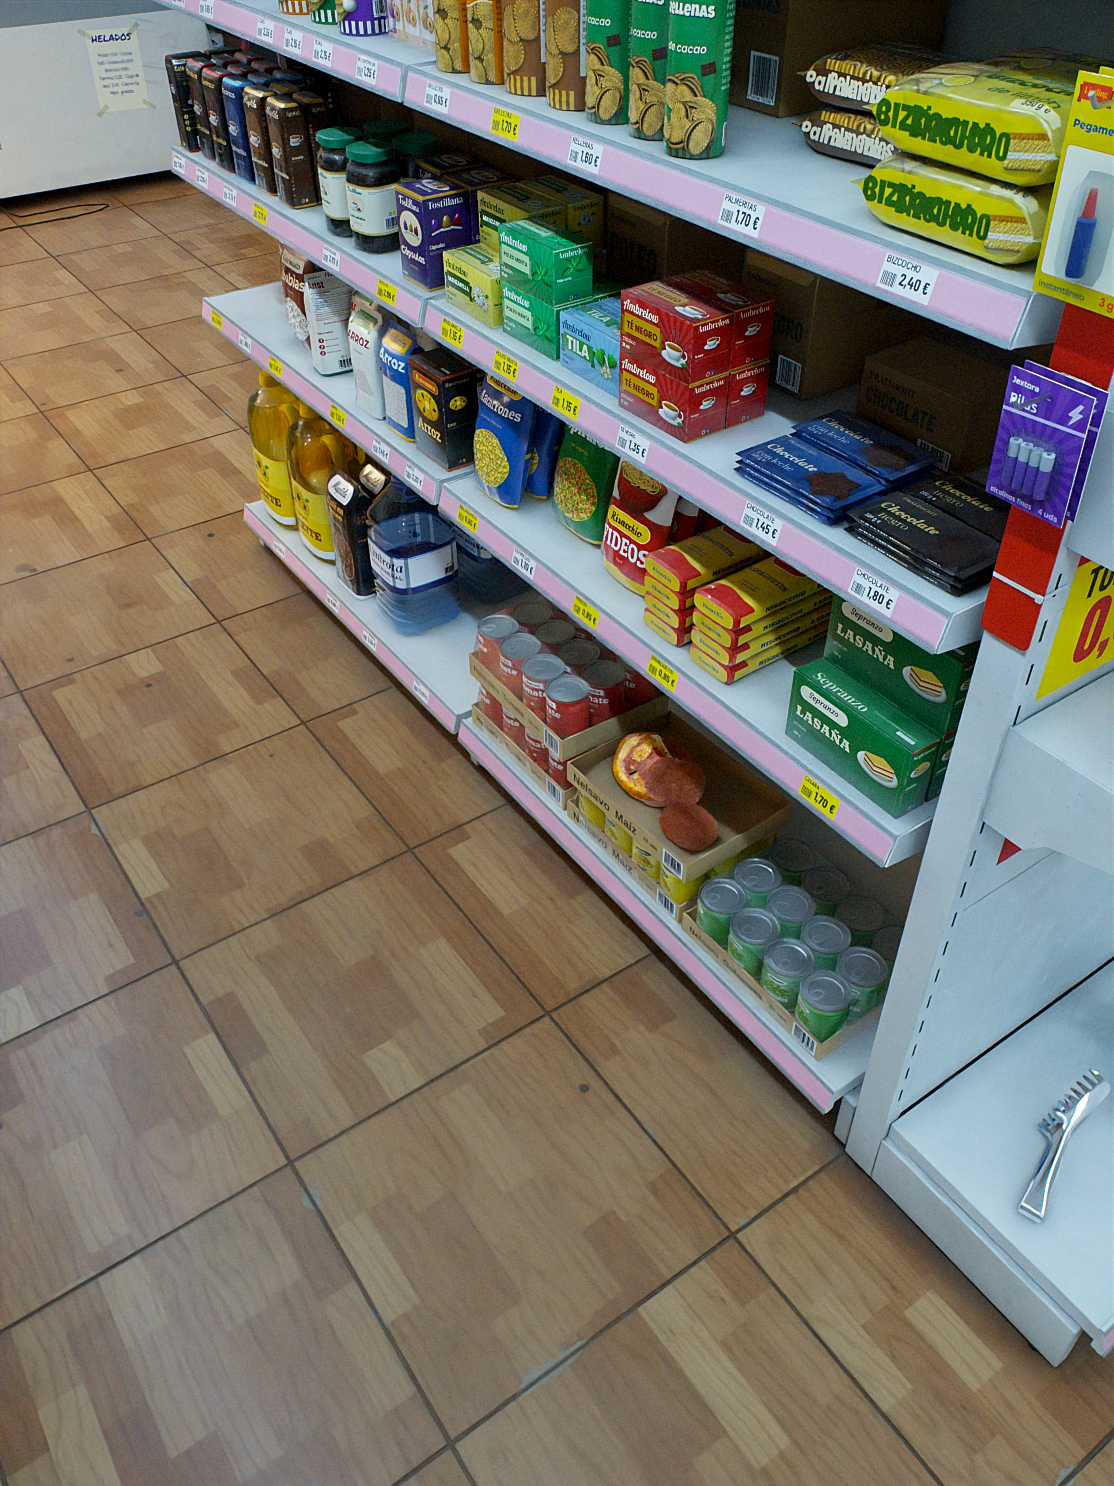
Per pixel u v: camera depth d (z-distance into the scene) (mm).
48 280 4472
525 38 1409
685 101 1208
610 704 2019
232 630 2754
